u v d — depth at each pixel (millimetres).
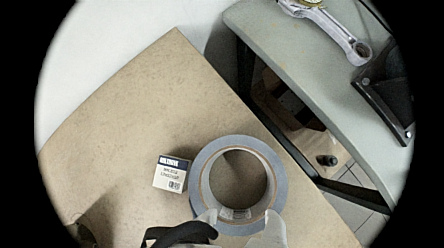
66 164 253
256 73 815
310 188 211
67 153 257
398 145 242
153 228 87
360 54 281
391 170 236
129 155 245
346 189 473
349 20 297
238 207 216
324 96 273
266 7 320
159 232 84
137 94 264
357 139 253
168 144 242
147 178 235
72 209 236
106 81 276
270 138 229
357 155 258
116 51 261
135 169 239
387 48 264
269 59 304
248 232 168
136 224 223
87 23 193
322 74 281
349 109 264
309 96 276
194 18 314
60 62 204
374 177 249
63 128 268
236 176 224
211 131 239
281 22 309
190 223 76
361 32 290
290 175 217
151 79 266
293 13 292
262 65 779
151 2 233
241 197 218
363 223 887
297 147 720
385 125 252
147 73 269
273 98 648
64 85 236
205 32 366
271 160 180
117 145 250
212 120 243
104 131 257
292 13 294
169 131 246
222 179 225
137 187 234
